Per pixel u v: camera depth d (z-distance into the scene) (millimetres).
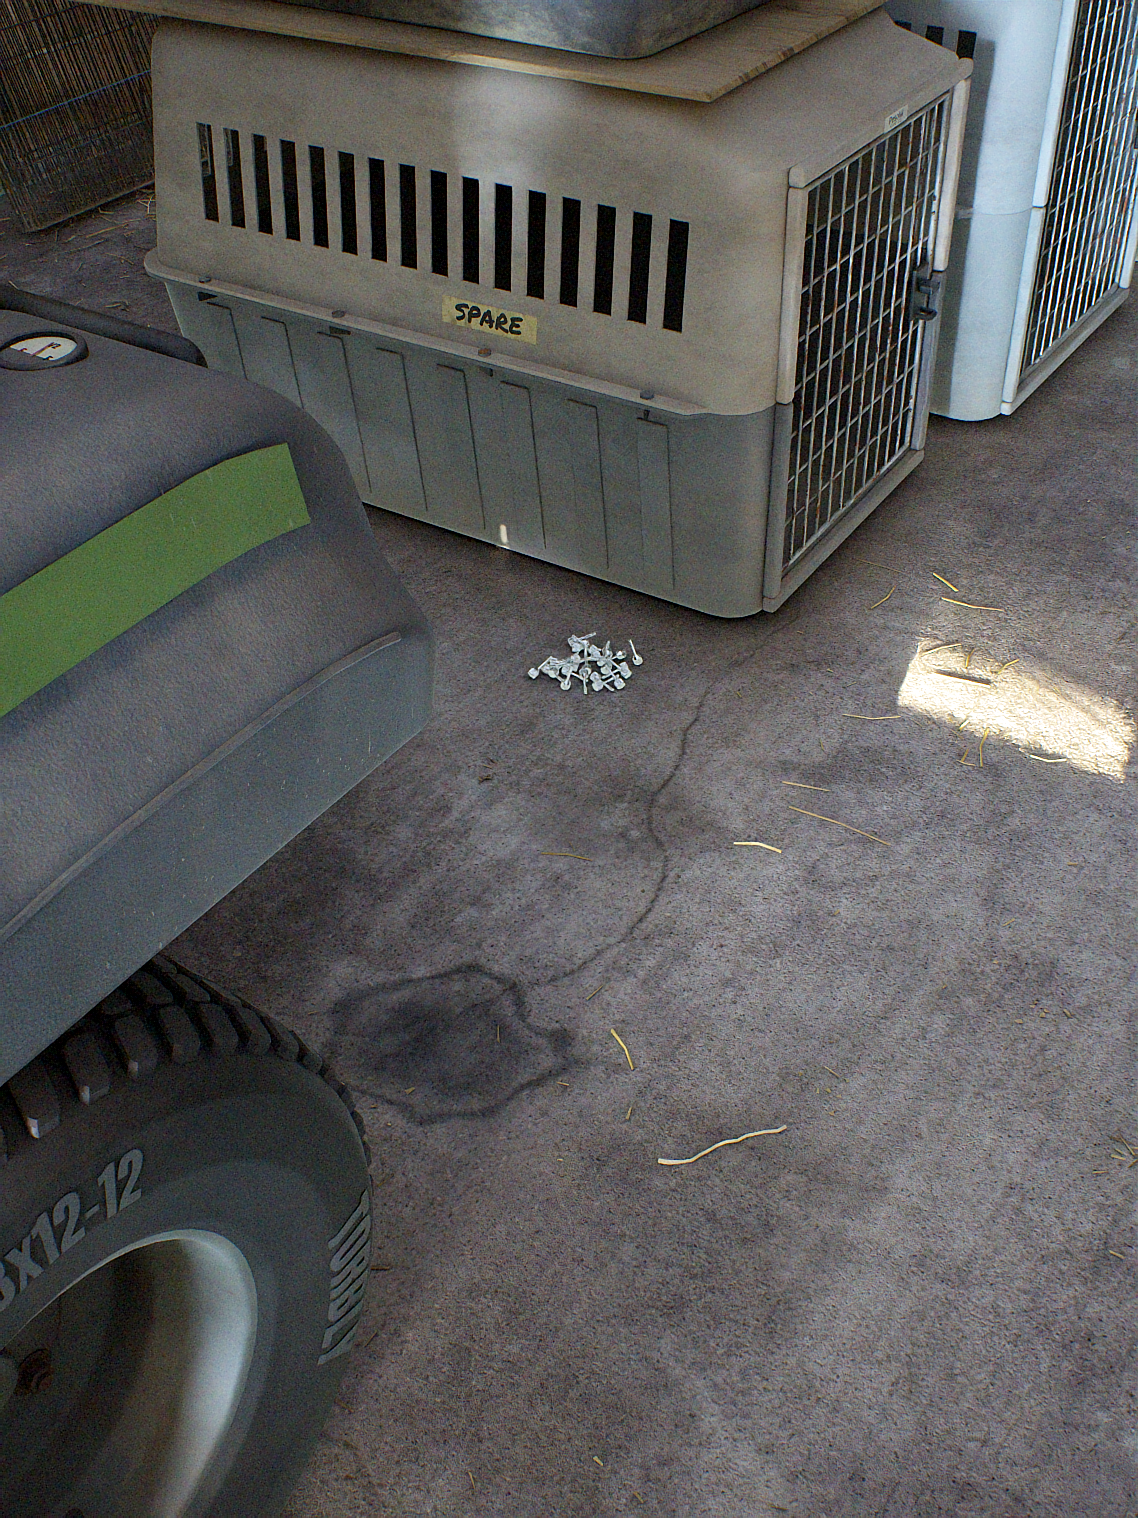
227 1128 965
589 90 1909
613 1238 1461
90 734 799
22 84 3389
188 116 2236
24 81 3380
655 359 2005
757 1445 1305
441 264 2901
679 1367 1360
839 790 1946
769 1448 1303
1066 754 1991
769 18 2035
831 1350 1370
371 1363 1369
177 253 2366
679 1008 1677
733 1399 1337
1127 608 2239
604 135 1904
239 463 856
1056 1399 1330
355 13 2083
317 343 2312
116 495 800
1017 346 2565
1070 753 1992
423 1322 1399
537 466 2223
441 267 2904
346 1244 1139
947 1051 1624
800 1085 1594
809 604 2263
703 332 1951
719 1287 1419
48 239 3417
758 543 2136
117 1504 1118
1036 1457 1292
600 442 2130
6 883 758
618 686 2108
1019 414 2699
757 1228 1466
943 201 2267
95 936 816
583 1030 1656
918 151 2147
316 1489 1284
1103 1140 1534
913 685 2109
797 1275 1427
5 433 809
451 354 2150
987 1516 1255
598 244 2707
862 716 2059
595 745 2024
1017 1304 1400
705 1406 1332
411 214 2868
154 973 1037
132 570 810
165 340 1279
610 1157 1531
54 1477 1118
